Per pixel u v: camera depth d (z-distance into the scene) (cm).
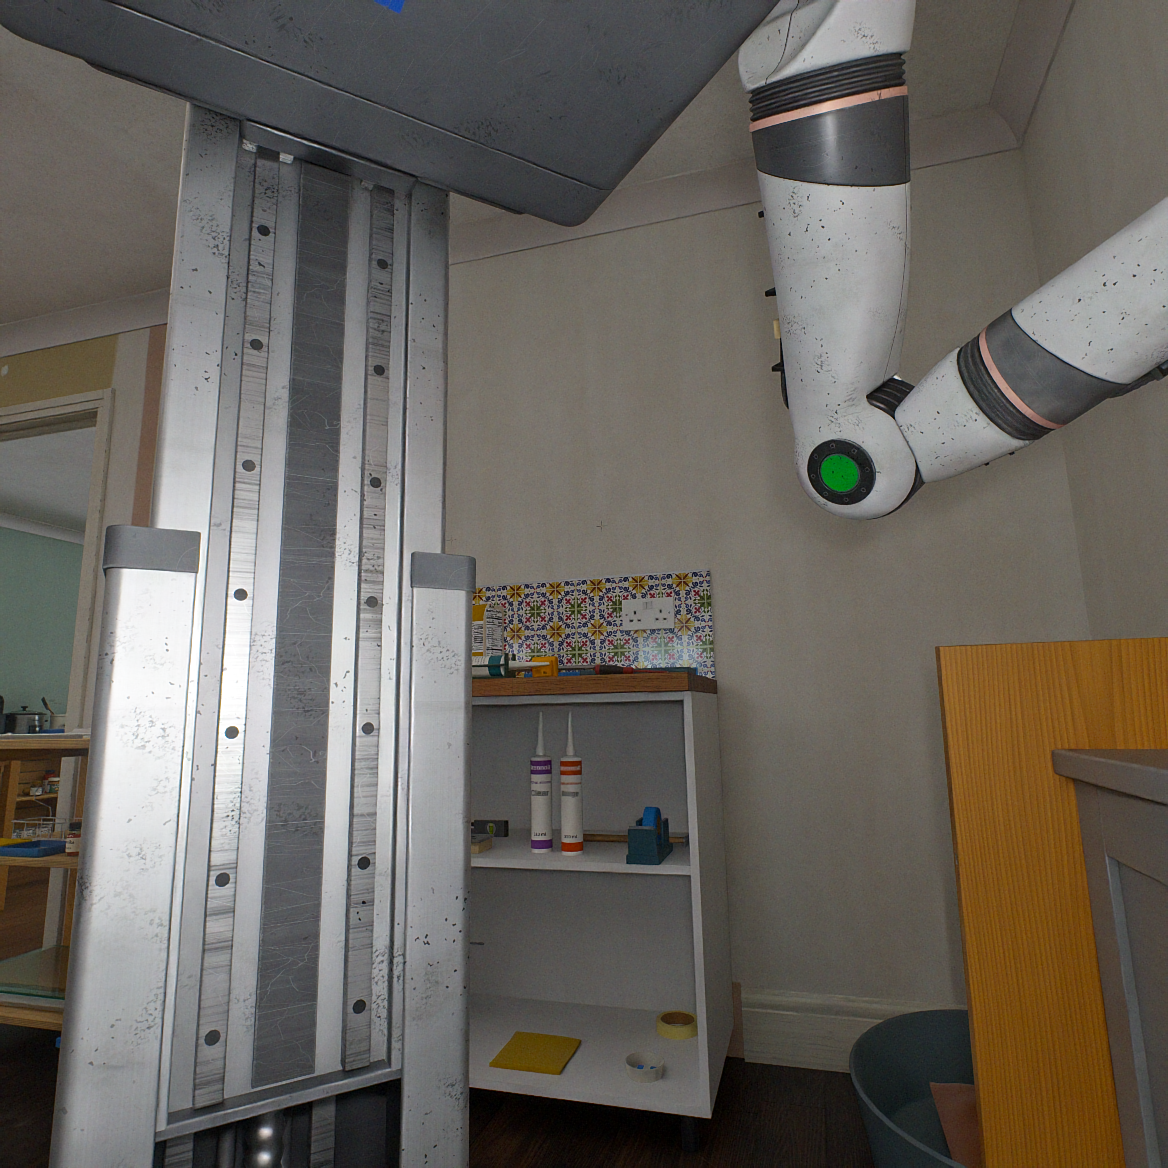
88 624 263.3
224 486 34.3
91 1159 26.8
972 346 45.5
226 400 35.0
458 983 34.3
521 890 202.1
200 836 31.5
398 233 40.9
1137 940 56.7
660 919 190.5
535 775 171.5
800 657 193.9
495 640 183.9
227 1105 29.9
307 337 37.2
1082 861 66.3
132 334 283.1
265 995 31.5
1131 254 37.6
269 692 33.8
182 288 33.8
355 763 34.4
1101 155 151.2
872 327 47.3
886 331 48.2
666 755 197.0
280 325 36.8
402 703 35.6
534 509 222.8
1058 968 66.2
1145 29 130.2
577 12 29.3
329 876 33.8
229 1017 31.0
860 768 185.4
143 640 30.3
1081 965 65.7
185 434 32.8
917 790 181.0
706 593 203.0
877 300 46.6
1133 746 65.9
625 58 31.4
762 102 44.4
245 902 32.0
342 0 28.6
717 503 207.1
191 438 32.9
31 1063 187.1
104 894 28.3
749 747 193.8
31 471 465.3
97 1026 27.5
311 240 38.1
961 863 69.0
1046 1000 66.3
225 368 35.2
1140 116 134.2
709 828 166.3
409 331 39.1
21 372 297.3
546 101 33.5
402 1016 33.1
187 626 31.2
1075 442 176.3
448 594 37.2
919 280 201.4
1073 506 180.6
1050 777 67.5
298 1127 38.5
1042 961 66.6
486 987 200.4
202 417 33.3
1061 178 172.9
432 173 37.8
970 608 184.3
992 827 68.5
